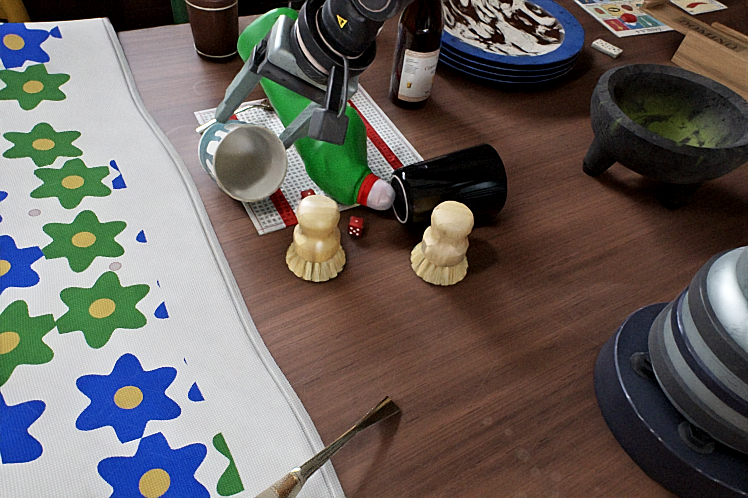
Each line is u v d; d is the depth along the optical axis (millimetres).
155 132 674
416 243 604
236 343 495
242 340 498
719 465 425
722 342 381
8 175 600
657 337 451
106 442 428
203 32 754
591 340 544
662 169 613
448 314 544
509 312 555
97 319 496
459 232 520
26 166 612
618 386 466
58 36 751
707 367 401
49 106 680
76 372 462
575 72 891
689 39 914
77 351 474
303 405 465
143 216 582
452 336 528
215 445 434
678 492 449
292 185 639
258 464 428
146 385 461
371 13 393
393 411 466
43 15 1858
